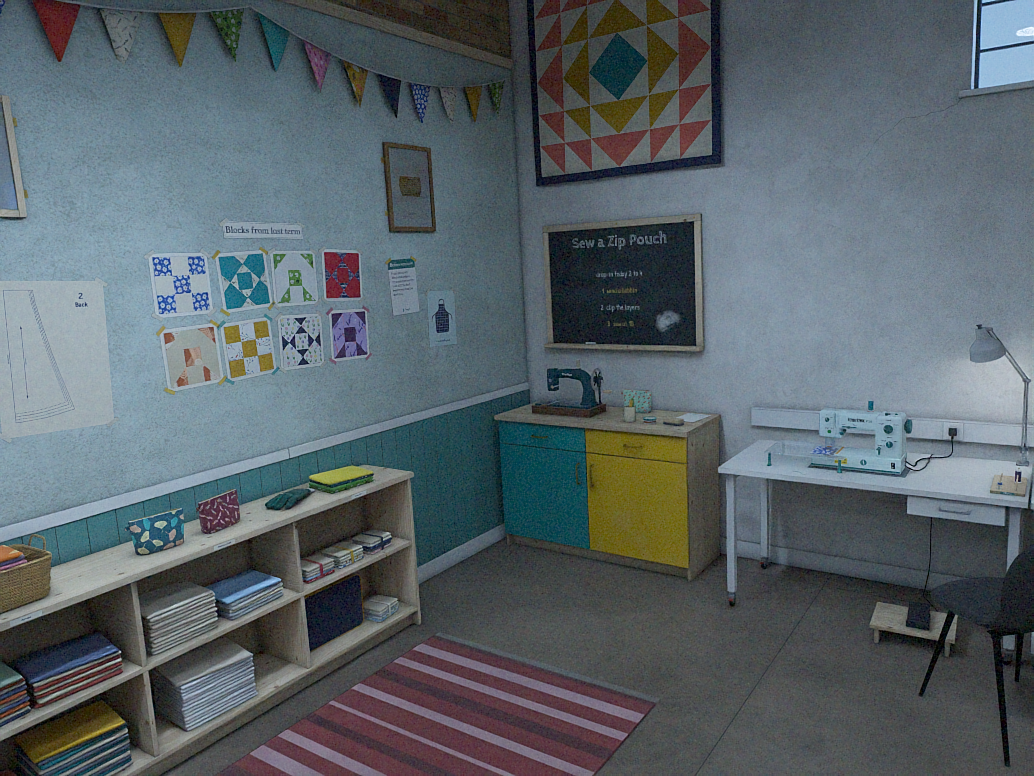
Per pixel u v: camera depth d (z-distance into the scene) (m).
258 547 3.410
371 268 4.021
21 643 2.701
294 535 3.252
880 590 4.040
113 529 2.962
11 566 2.438
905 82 3.722
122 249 2.951
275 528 3.146
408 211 4.211
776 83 4.056
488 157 4.793
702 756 2.784
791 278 4.168
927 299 3.814
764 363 4.324
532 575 4.462
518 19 4.869
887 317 3.929
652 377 4.731
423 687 3.326
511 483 4.847
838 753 2.763
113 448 2.957
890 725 2.908
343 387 3.899
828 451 3.730
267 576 3.272
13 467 2.676
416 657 3.584
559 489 4.644
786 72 4.020
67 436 2.817
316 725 3.089
